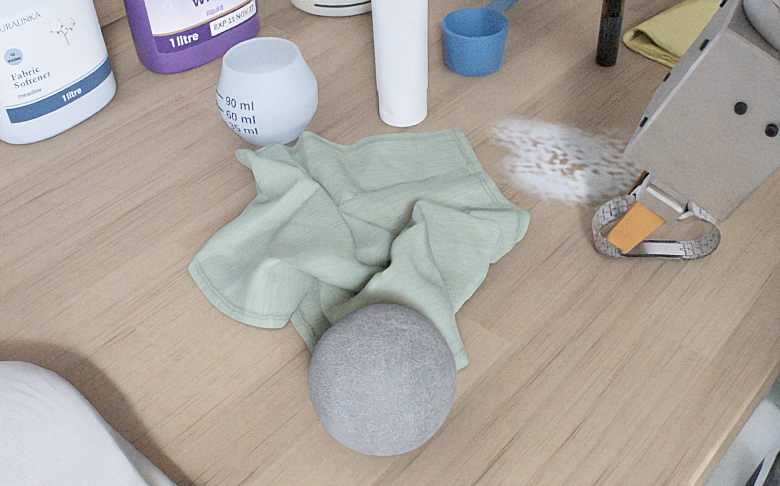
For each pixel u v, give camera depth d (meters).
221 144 0.619
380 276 0.451
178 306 0.496
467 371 0.450
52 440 0.378
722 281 0.490
